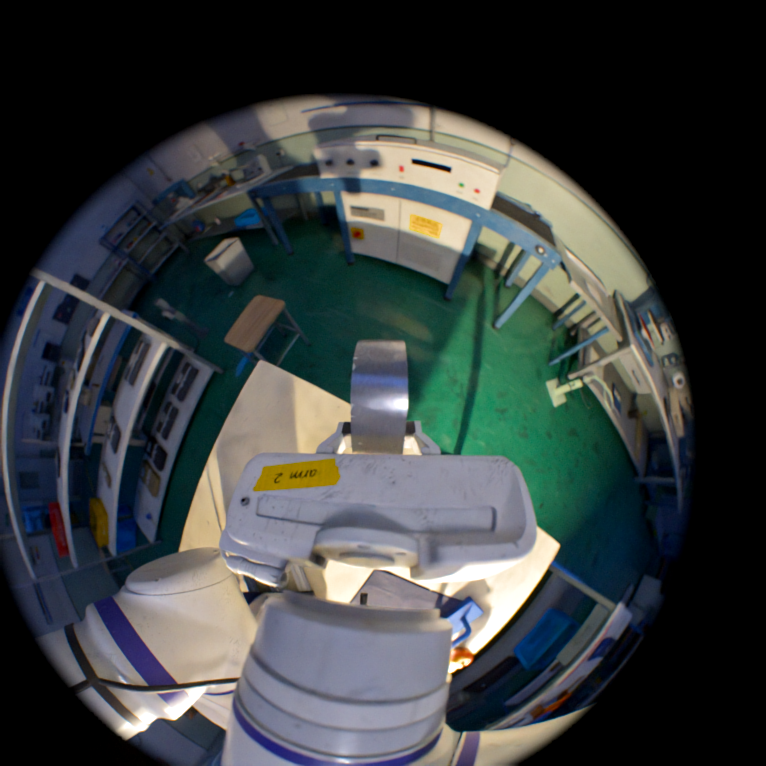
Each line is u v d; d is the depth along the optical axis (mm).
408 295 1200
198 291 1577
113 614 70
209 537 427
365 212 713
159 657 71
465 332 1128
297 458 141
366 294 1251
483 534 80
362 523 103
